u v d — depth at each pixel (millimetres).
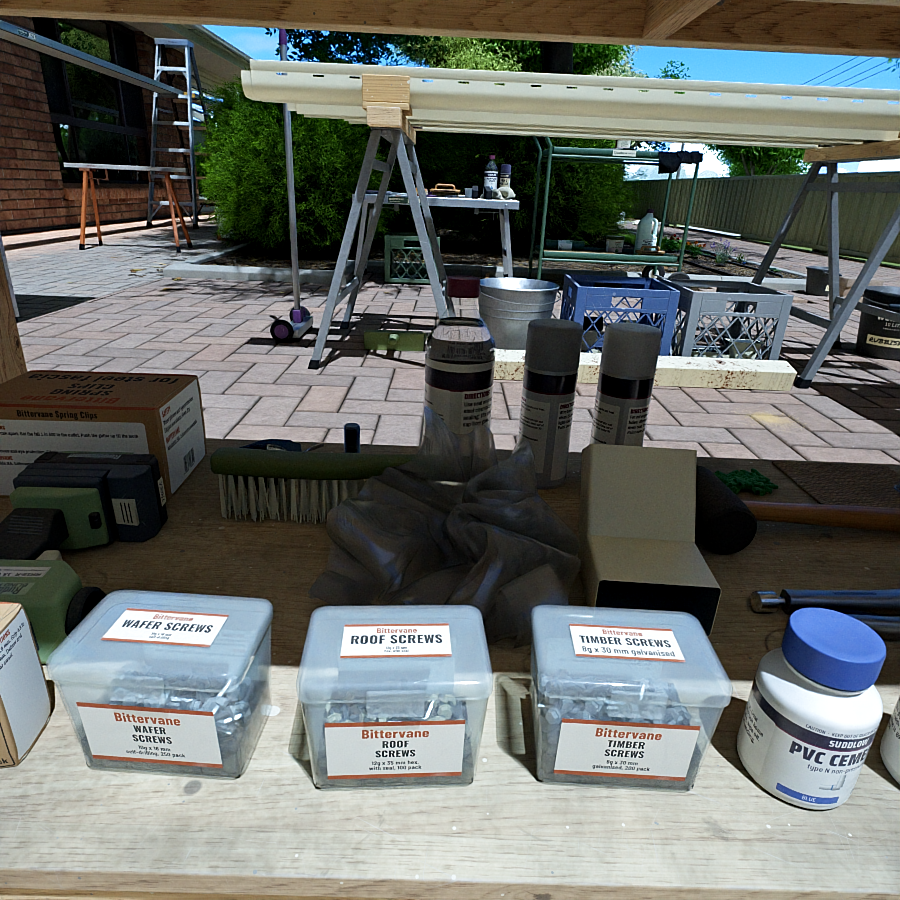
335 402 1737
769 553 663
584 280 2332
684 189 12343
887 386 2127
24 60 5813
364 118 2063
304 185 4281
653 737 370
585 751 377
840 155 2219
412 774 379
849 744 360
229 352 2189
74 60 5171
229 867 338
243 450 673
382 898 350
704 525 641
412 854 349
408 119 2064
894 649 527
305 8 657
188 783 384
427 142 4995
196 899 351
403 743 367
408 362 2160
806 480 832
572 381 739
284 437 1486
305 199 4286
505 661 495
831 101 1755
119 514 614
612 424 749
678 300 2039
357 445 783
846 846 364
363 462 655
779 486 820
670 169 3539
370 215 4033
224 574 588
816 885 342
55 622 453
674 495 585
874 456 1530
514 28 664
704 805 385
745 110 1767
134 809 367
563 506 743
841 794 378
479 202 3625
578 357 734
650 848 358
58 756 398
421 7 657
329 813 370
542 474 775
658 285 2228
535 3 656
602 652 377
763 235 9156
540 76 1730
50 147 6233
